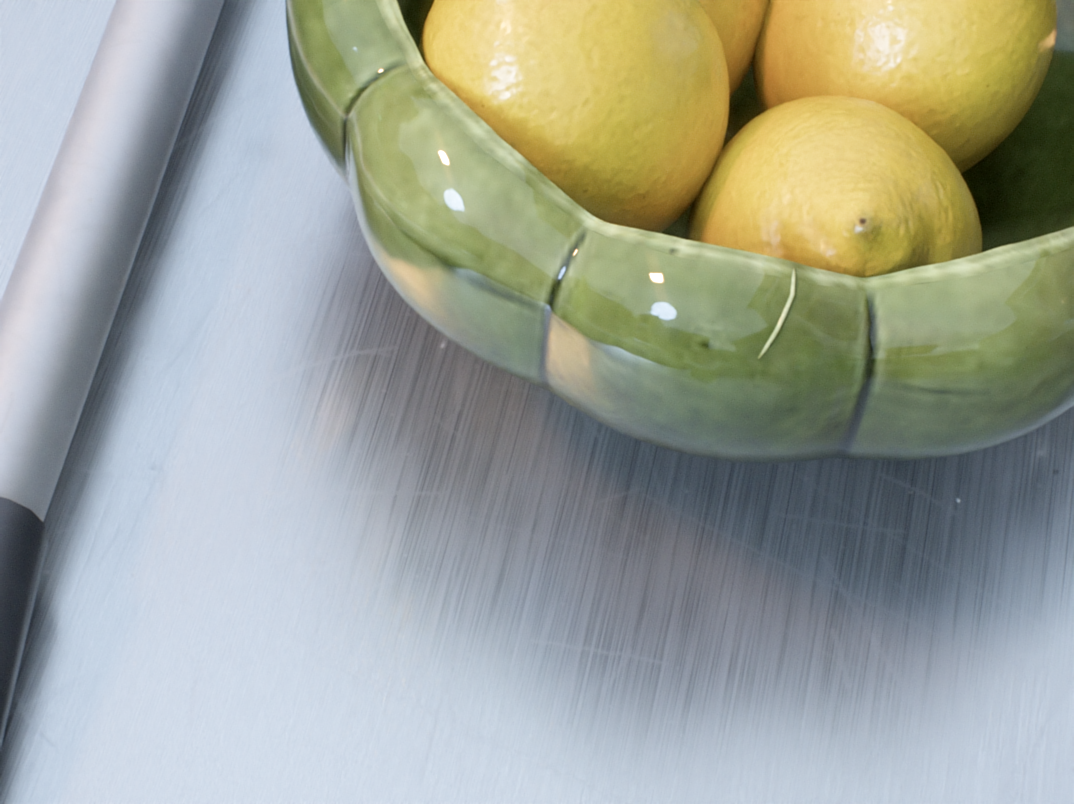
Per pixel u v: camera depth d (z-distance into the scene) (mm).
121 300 582
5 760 512
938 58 549
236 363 574
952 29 548
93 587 537
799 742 528
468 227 496
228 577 541
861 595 551
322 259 593
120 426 562
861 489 567
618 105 508
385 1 521
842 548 557
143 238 593
